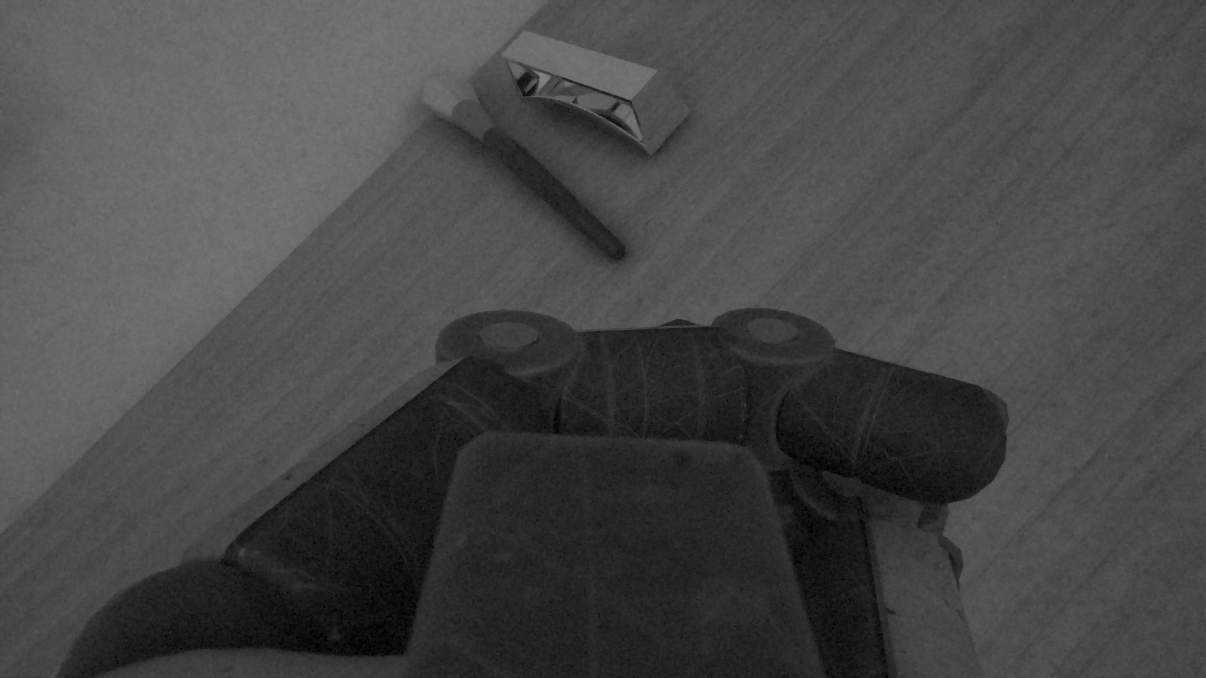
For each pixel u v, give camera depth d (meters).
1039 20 0.301
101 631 0.062
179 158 0.411
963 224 0.270
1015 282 0.252
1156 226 0.241
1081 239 0.250
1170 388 0.217
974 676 0.091
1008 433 0.229
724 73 0.364
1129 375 0.223
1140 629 0.193
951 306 0.257
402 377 0.354
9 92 0.362
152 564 0.363
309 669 0.055
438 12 0.450
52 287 0.406
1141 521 0.204
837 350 0.109
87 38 0.368
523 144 0.403
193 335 0.455
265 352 0.409
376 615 0.072
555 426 0.103
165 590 0.065
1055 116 0.276
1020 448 0.226
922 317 0.259
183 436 0.402
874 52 0.329
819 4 0.359
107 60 0.376
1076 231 0.252
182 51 0.391
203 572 0.067
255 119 0.422
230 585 0.065
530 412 0.096
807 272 0.288
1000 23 0.308
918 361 0.252
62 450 0.444
